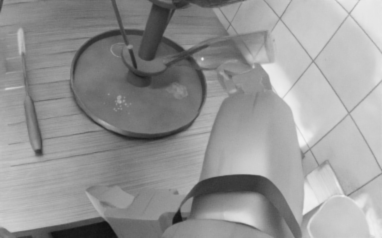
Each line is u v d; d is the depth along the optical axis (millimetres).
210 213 108
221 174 117
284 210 102
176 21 843
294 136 143
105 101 595
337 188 600
